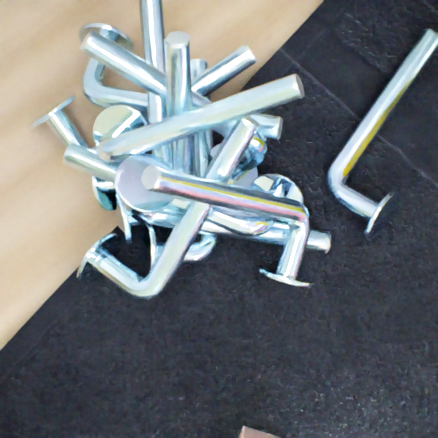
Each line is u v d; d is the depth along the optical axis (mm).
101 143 417
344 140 458
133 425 434
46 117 440
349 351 442
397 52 466
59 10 469
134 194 407
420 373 442
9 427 432
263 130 431
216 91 465
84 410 435
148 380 438
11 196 453
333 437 436
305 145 458
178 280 445
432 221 453
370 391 440
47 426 433
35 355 438
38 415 434
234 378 439
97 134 440
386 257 450
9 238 450
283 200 423
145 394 437
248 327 443
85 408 435
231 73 443
